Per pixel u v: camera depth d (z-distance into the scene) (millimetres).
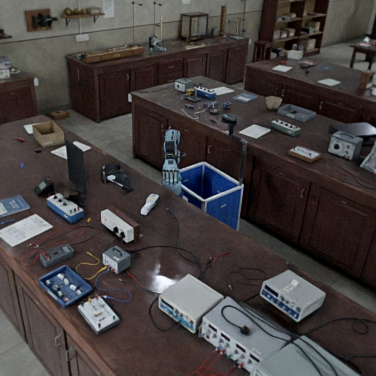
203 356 2070
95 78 6423
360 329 2252
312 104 6104
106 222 2868
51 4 6348
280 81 6387
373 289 3776
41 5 6253
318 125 4673
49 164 3668
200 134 4672
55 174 3525
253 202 4412
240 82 8939
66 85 7026
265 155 4121
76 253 2684
